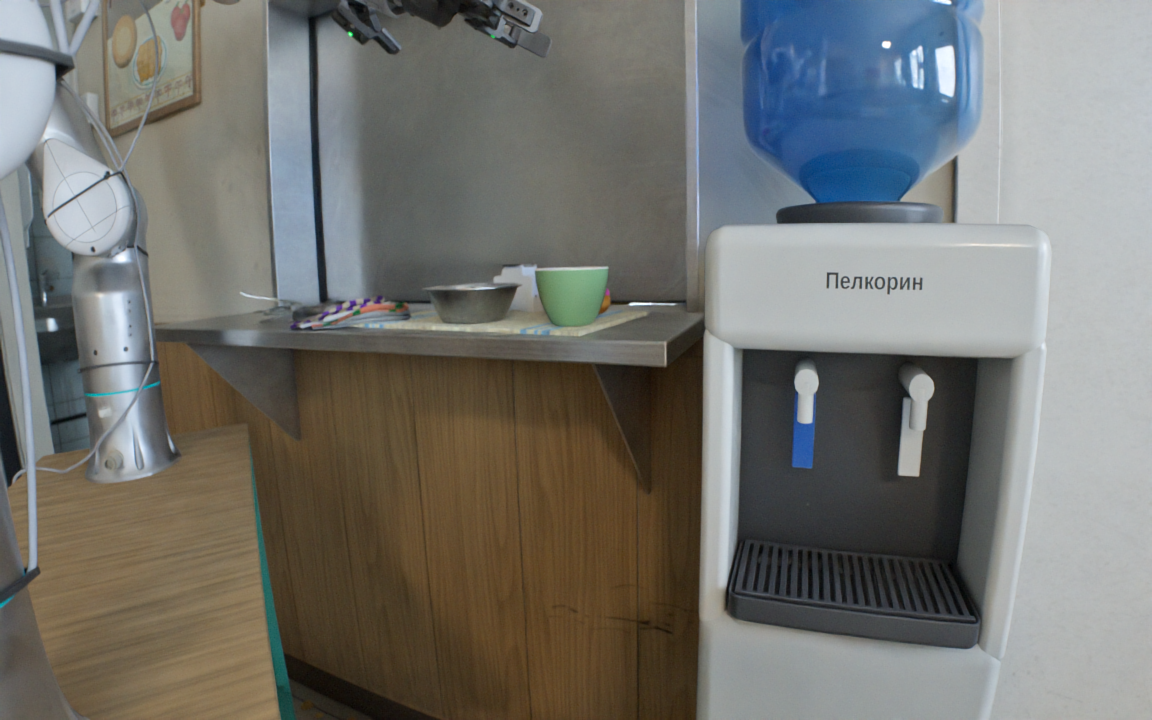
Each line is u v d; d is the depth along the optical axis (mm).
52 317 2296
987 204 682
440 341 678
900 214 505
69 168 641
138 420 781
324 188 1273
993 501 456
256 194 1179
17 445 1984
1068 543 768
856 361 564
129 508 664
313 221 1276
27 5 205
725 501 532
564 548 1001
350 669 1281
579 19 997
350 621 1251
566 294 648
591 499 967
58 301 2549
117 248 721
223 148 1205
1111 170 683
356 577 1218
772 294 484
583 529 981
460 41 1090
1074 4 669
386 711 1252
